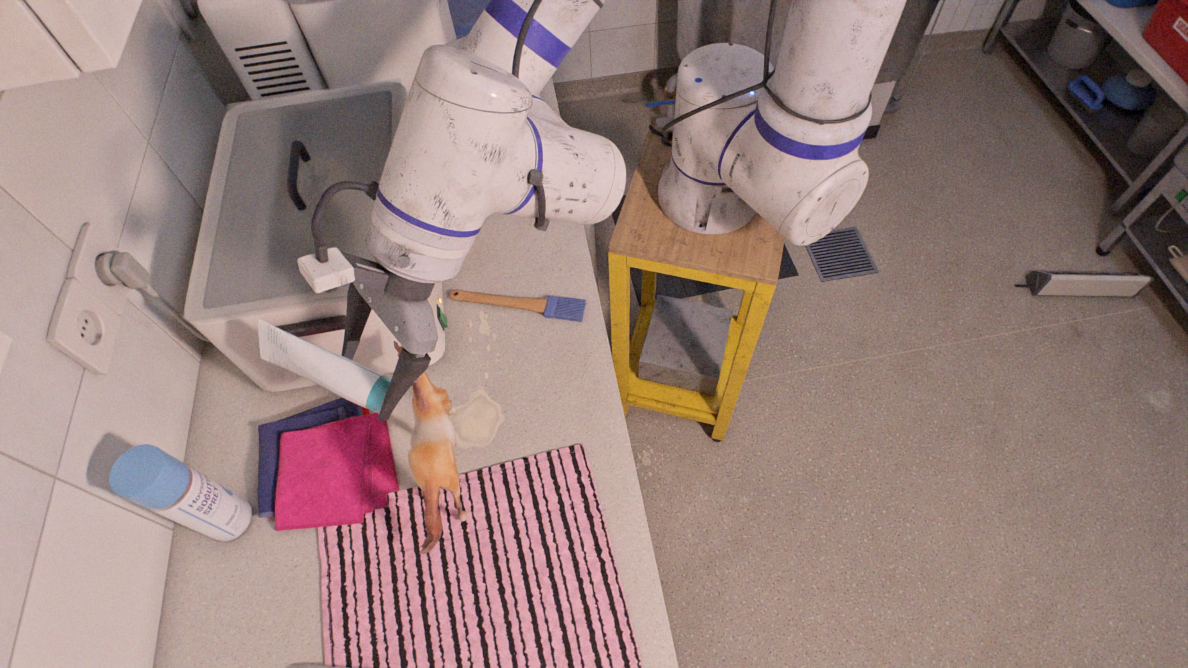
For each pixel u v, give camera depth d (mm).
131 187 828
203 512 715
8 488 570
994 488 1710
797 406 1850
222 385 906
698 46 1990
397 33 990
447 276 610
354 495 804
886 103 2286
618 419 865
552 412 873
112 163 796
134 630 697
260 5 913
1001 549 1627
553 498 807
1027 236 2156
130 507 728
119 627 676
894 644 1520
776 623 1552
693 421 1834
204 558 780
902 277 2079
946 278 2073
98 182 764
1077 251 2119
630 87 2576
